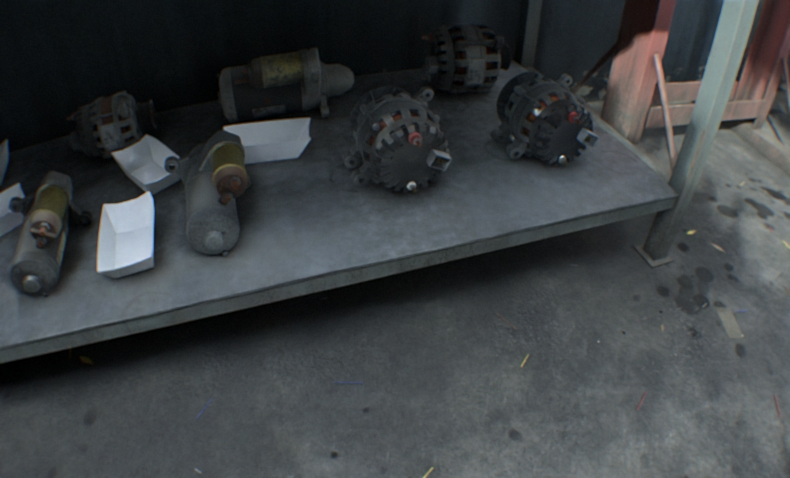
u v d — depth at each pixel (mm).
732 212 1082
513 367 776
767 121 1502
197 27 989
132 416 694
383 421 707
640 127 1163
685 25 1384
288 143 861
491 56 1003
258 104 947
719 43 656
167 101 1075
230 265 693
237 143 715
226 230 674
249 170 867
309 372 767
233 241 694
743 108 1231
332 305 868
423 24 1159
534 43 1210
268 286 665
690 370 759
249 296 666
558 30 1278
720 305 863
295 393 739
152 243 708
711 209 1090
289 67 880
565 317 850
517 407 723
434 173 812
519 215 778
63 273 676
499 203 800
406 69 1228
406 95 799
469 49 992
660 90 1036
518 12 1208
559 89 829
